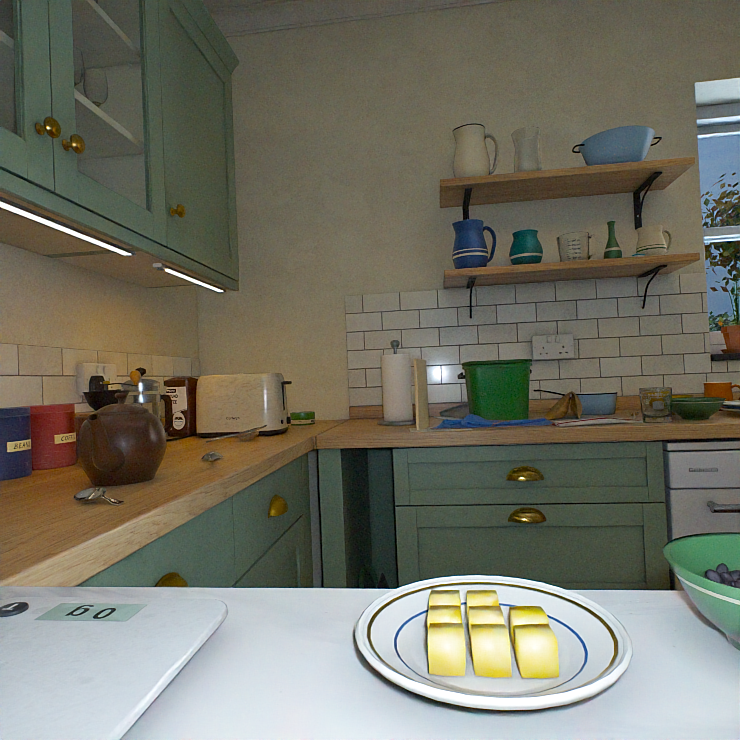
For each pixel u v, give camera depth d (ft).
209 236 5.345
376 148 7.132
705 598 0.923
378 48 7.143
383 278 7.101
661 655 0.948
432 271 7.020
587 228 6.777
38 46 3.047
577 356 6.741
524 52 6.900
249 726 0.801
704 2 6.629
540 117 6.865
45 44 3.104
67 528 2.018
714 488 4.713
